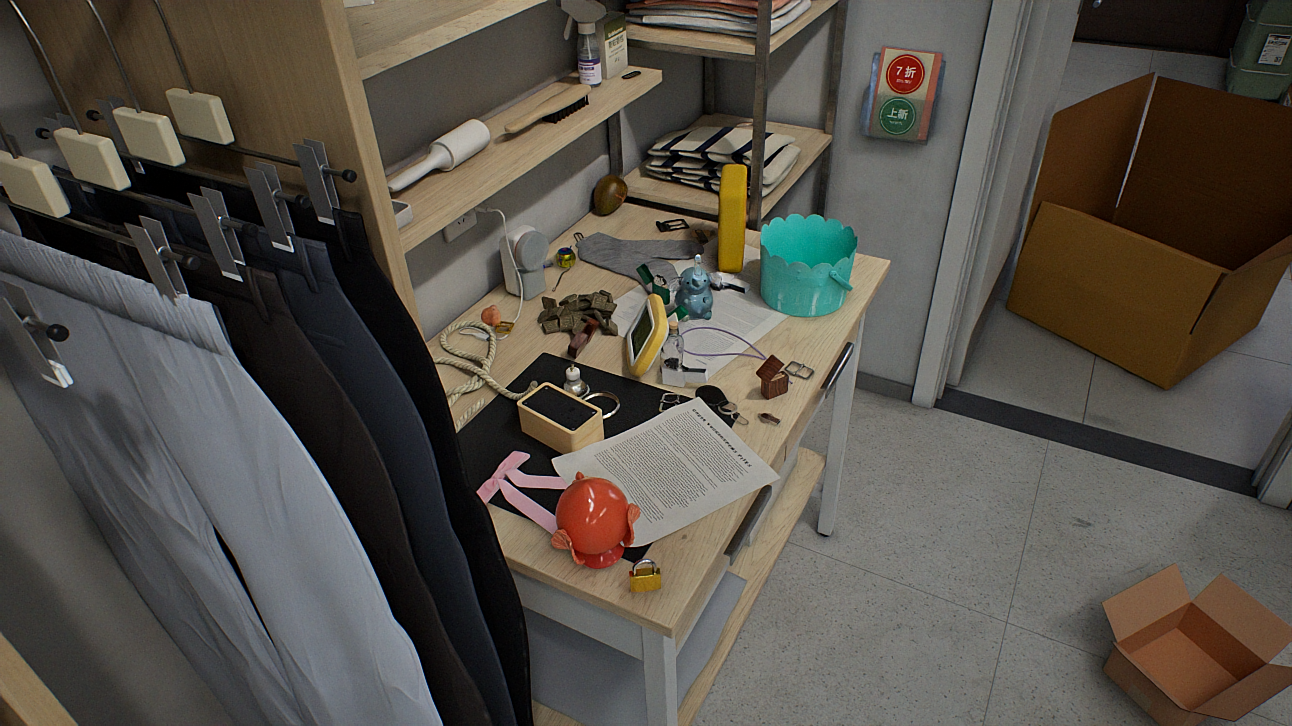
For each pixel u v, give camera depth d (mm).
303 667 915
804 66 2205
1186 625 1922
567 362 1482
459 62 1436
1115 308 2667
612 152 1954
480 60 1483
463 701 904
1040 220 2806
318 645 873
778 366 1353
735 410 1357
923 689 1849
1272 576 2062
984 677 1868
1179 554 2124
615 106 1606
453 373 1471
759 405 1377
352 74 678
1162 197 3005
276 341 677
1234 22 5013
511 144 1443
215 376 652
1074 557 2126
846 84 2179
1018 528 2207
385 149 1338
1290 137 2615
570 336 1550
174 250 671
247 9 676
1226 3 5049
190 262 571
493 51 1507
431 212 1245
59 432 894
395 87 1322
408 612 836
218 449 717
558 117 1519
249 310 671
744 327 1556
